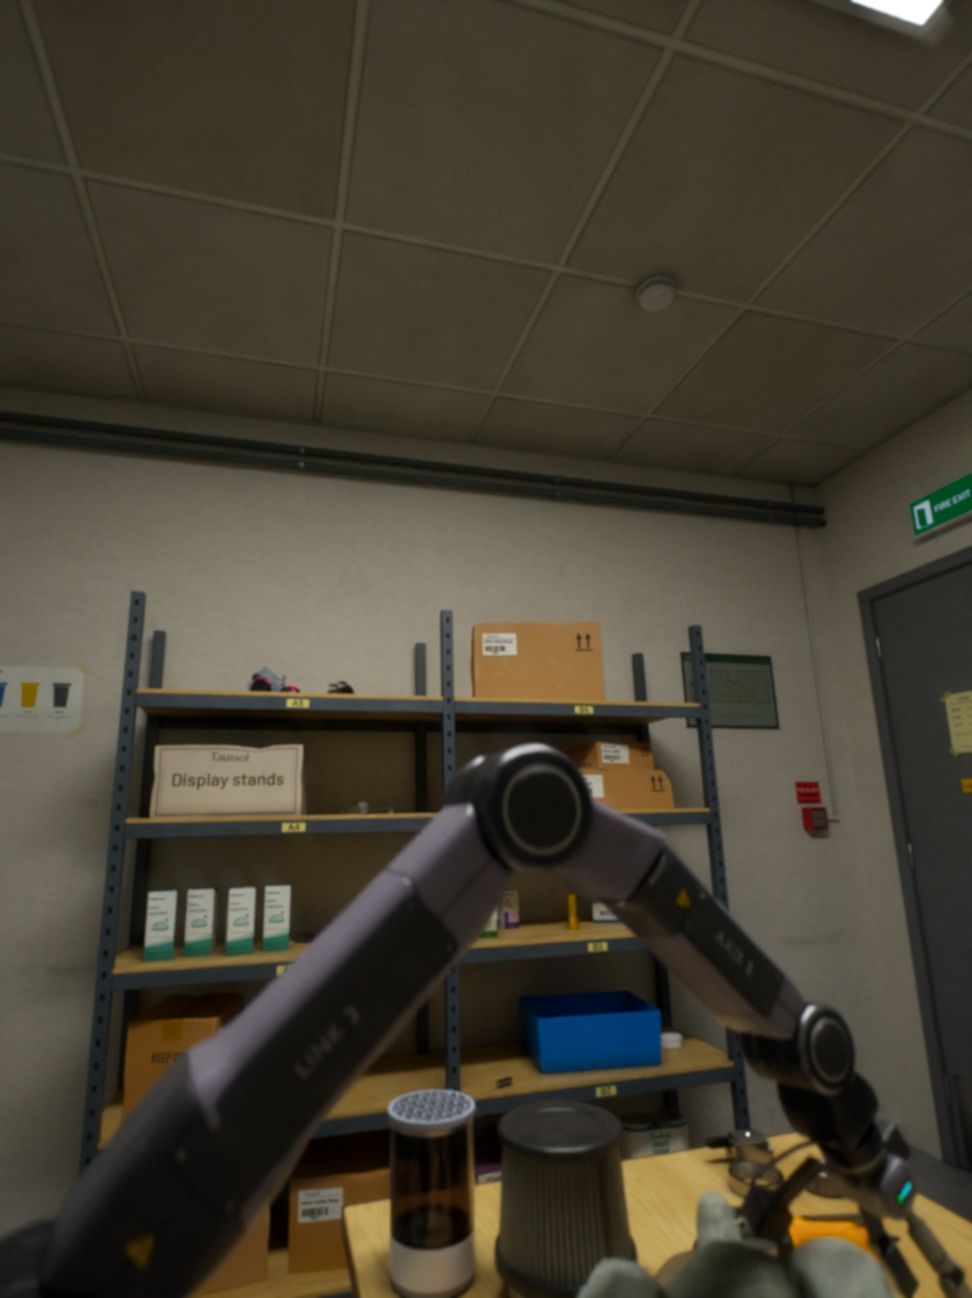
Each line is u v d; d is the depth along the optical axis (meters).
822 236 1.879
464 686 2.627
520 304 2.098
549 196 1.740
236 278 1.974
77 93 1.473
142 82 1.454
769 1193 0.510
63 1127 2.013
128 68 1.427
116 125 1.541
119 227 1.799
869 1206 0.511
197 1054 0.383
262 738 2.393
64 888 2.143
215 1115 0.345
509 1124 0.751
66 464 2.420
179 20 1.345
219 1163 0.339
